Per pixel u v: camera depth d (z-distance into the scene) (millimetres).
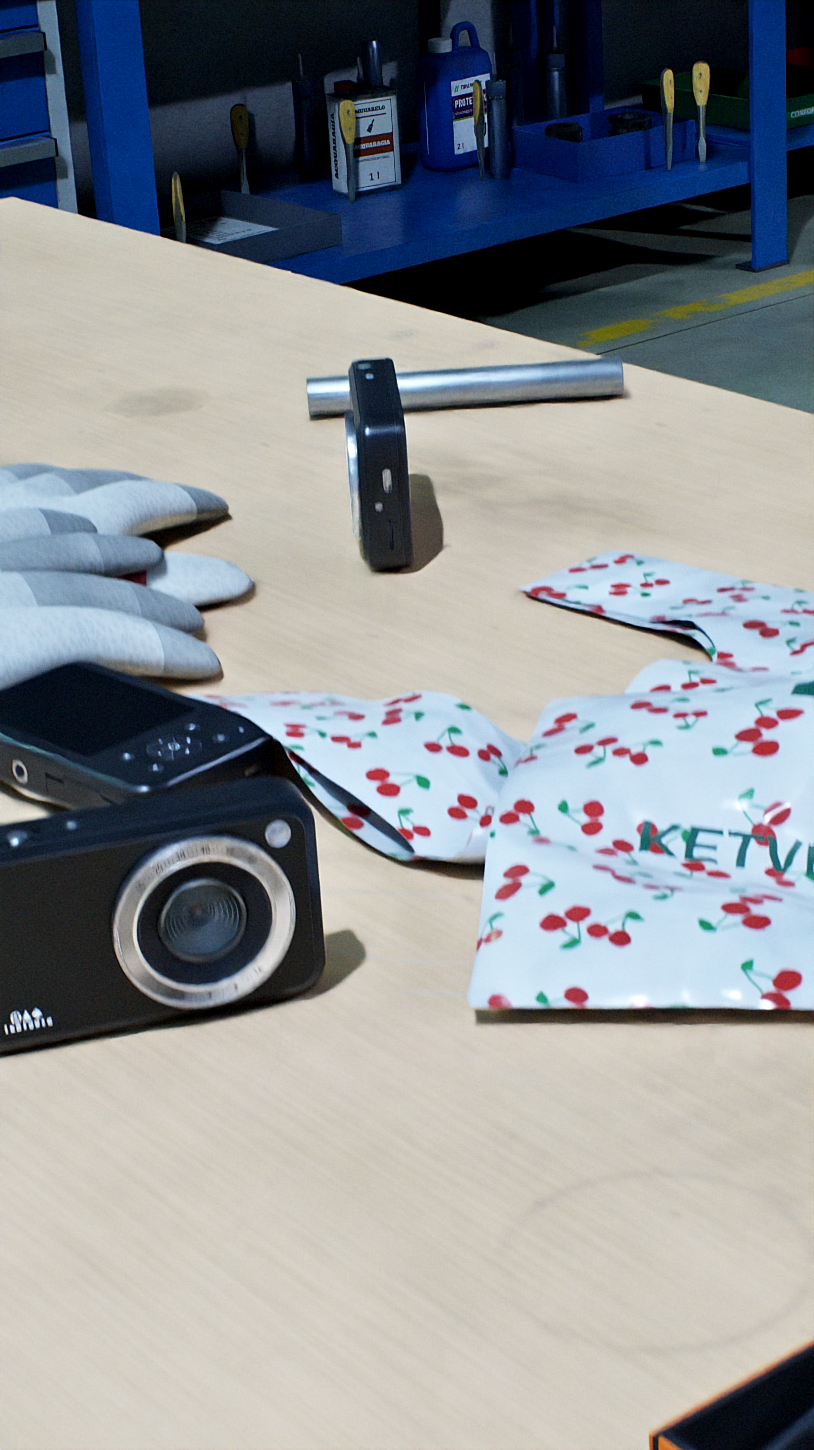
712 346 4612
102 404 1385
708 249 5213
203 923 796
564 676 1026
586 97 5512
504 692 1015
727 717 897
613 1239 690
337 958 834
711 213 5477
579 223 4762
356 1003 808
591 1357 647
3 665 997
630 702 919
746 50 5801
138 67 4132
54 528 1095
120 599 1049
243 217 4750
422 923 852
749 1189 707
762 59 4900
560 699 942
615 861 845
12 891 770
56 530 1096
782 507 1183
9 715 956
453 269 5187
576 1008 798
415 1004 806
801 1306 660
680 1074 761
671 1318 659
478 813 903
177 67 4971
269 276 1602
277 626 1090
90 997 789
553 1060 772
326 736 932
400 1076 769
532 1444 619
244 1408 637
